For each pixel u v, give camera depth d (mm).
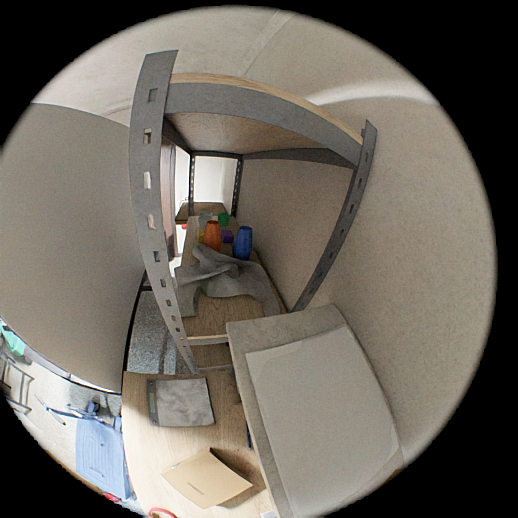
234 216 1088
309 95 198
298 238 406
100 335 404
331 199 267
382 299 165
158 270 199
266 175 564
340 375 144
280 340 206
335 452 52
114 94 482
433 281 74
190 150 673
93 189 359
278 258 527
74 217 285
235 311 431
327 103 165
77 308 301
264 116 103
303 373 153
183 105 82
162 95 66
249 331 215
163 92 64
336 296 274
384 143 101
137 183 122
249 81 71
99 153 318
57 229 212
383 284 165
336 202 254
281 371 156
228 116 171
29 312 98
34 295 125
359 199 184
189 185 874
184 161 1637
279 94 83
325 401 117
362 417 82
